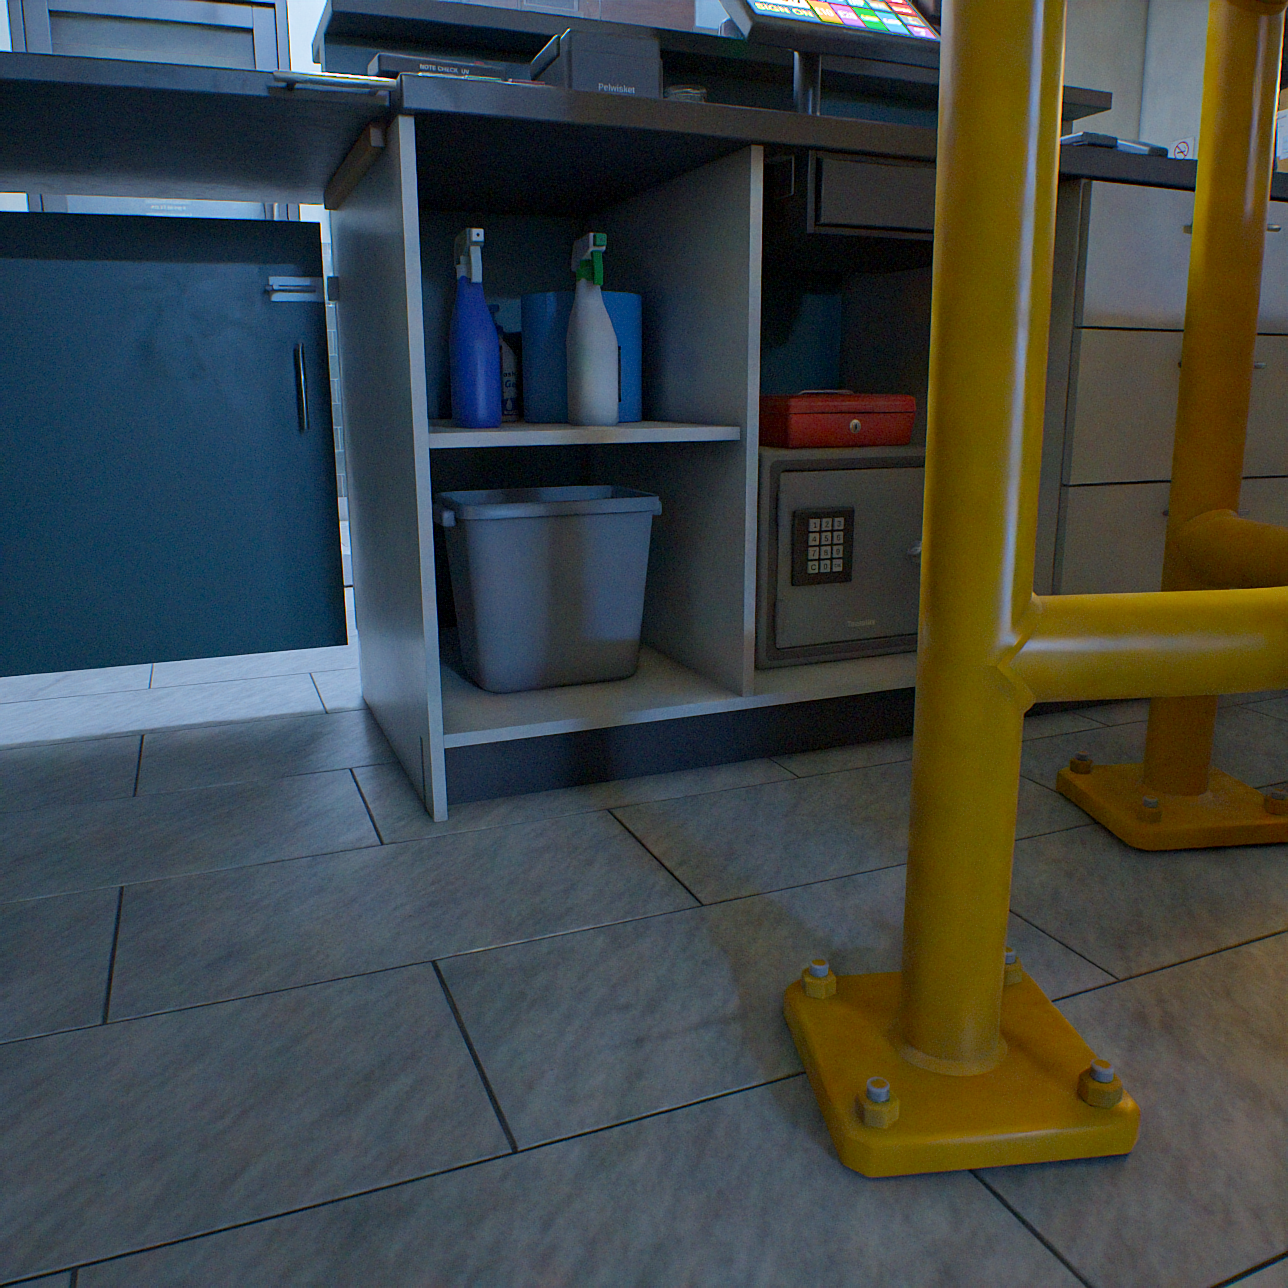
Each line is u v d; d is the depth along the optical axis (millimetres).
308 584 1885
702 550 1612
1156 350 1669
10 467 1668
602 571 1555
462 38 1729
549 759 1494
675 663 1726
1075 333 1616
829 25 1588
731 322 1458
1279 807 1301
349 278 1652
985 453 720
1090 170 1548
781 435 1678
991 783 774
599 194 1713
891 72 1967
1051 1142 760
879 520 1705
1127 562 1741
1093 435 1656
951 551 745
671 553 1721
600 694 1554
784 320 2145
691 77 1936
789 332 2155
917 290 1954
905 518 1724
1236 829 1285
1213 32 1179
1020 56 662
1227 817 1302
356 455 1754
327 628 1914
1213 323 1228
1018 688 759
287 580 1869
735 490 1495
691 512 1636
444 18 1655
